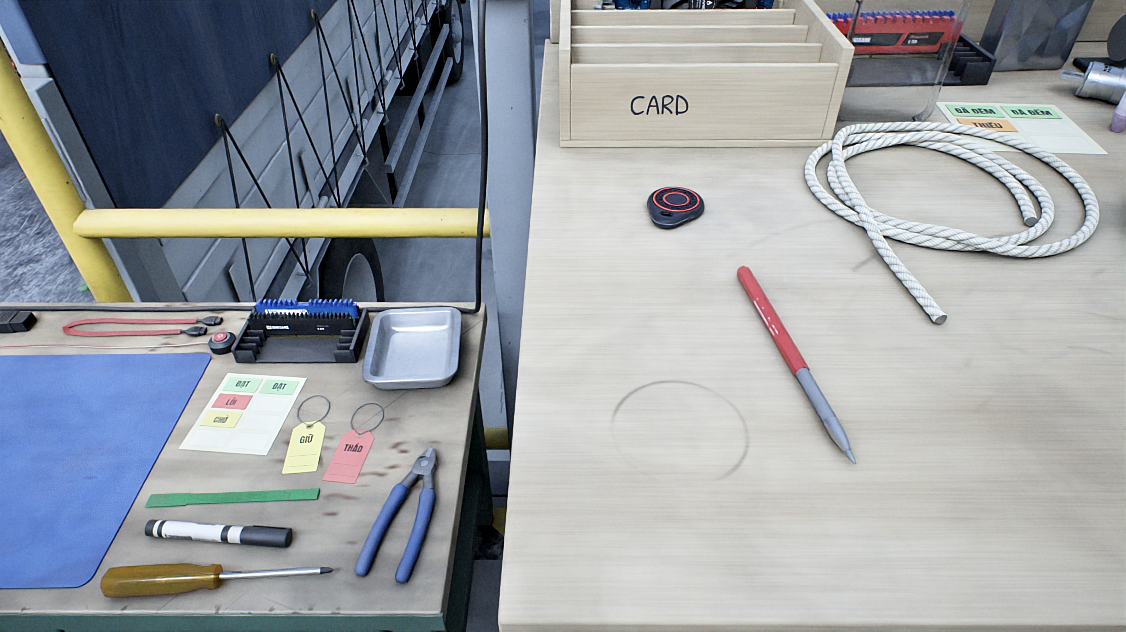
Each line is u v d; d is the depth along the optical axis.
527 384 0.344
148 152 1.197
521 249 0.889
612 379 0.346
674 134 0.528
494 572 1.135
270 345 0.880
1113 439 0.316
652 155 0.526
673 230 0.448
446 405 0.807
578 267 0.418
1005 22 0.620
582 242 0.438
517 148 0.800
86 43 1.043
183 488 0.720
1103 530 0.281
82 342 0.892
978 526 0.282
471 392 0.823
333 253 2.271
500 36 0.720
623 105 0.514
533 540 0.278
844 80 0.501
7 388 0.828
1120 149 0.530
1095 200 0.460
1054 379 0.345
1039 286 0.402
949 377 0.346
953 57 0.632
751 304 0.391
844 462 0.307
